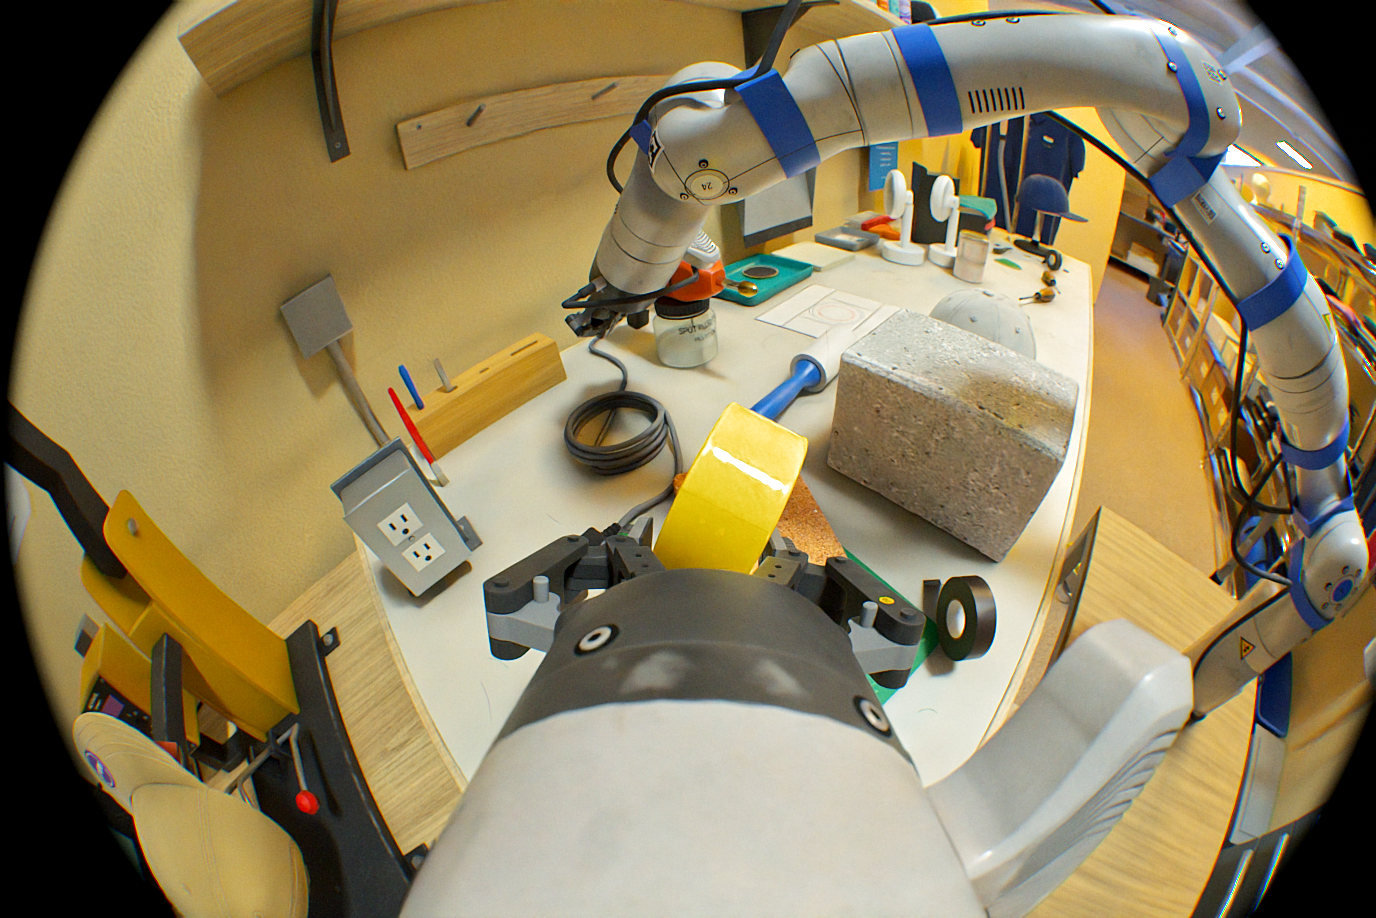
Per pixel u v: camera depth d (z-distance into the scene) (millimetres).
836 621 154
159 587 164
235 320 296
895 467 383
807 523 376
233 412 333
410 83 321
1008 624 301
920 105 154
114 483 164
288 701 305
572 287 687
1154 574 383
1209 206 109
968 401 300
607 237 324
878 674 120
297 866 116
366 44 237
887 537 383
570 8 391
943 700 267
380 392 513
